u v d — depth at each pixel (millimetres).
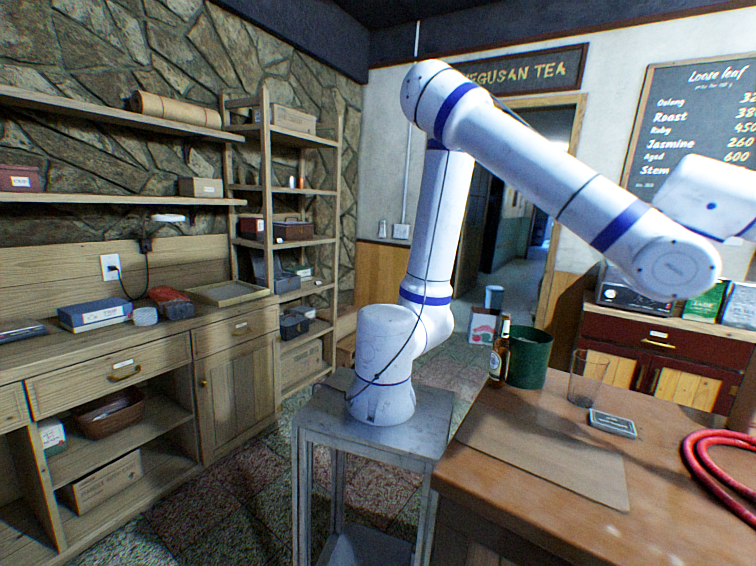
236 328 1664
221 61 1813
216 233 1977
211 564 1297
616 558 522
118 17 1421
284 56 2159
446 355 3182
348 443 836
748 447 781
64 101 1166
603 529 568
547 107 2232
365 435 830
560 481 657
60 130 1331
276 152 2237
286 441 1960
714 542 557
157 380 1714
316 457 1855
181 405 1623
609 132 2064
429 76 677
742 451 781
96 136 1432
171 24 1596
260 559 1325
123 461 1464
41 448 1115
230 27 1819
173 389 1636
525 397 947
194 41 1681
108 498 1438
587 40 2035
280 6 2003
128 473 1492
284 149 2285
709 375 1682
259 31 1974
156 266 1705
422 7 2356
